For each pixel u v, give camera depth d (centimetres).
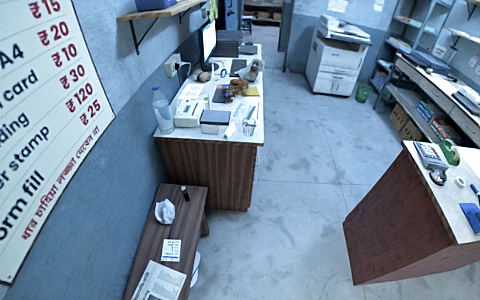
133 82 83.5
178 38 129.5
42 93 38.1
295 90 289.5
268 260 128.5
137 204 94.8
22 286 31.6
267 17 576.1
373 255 100.6
